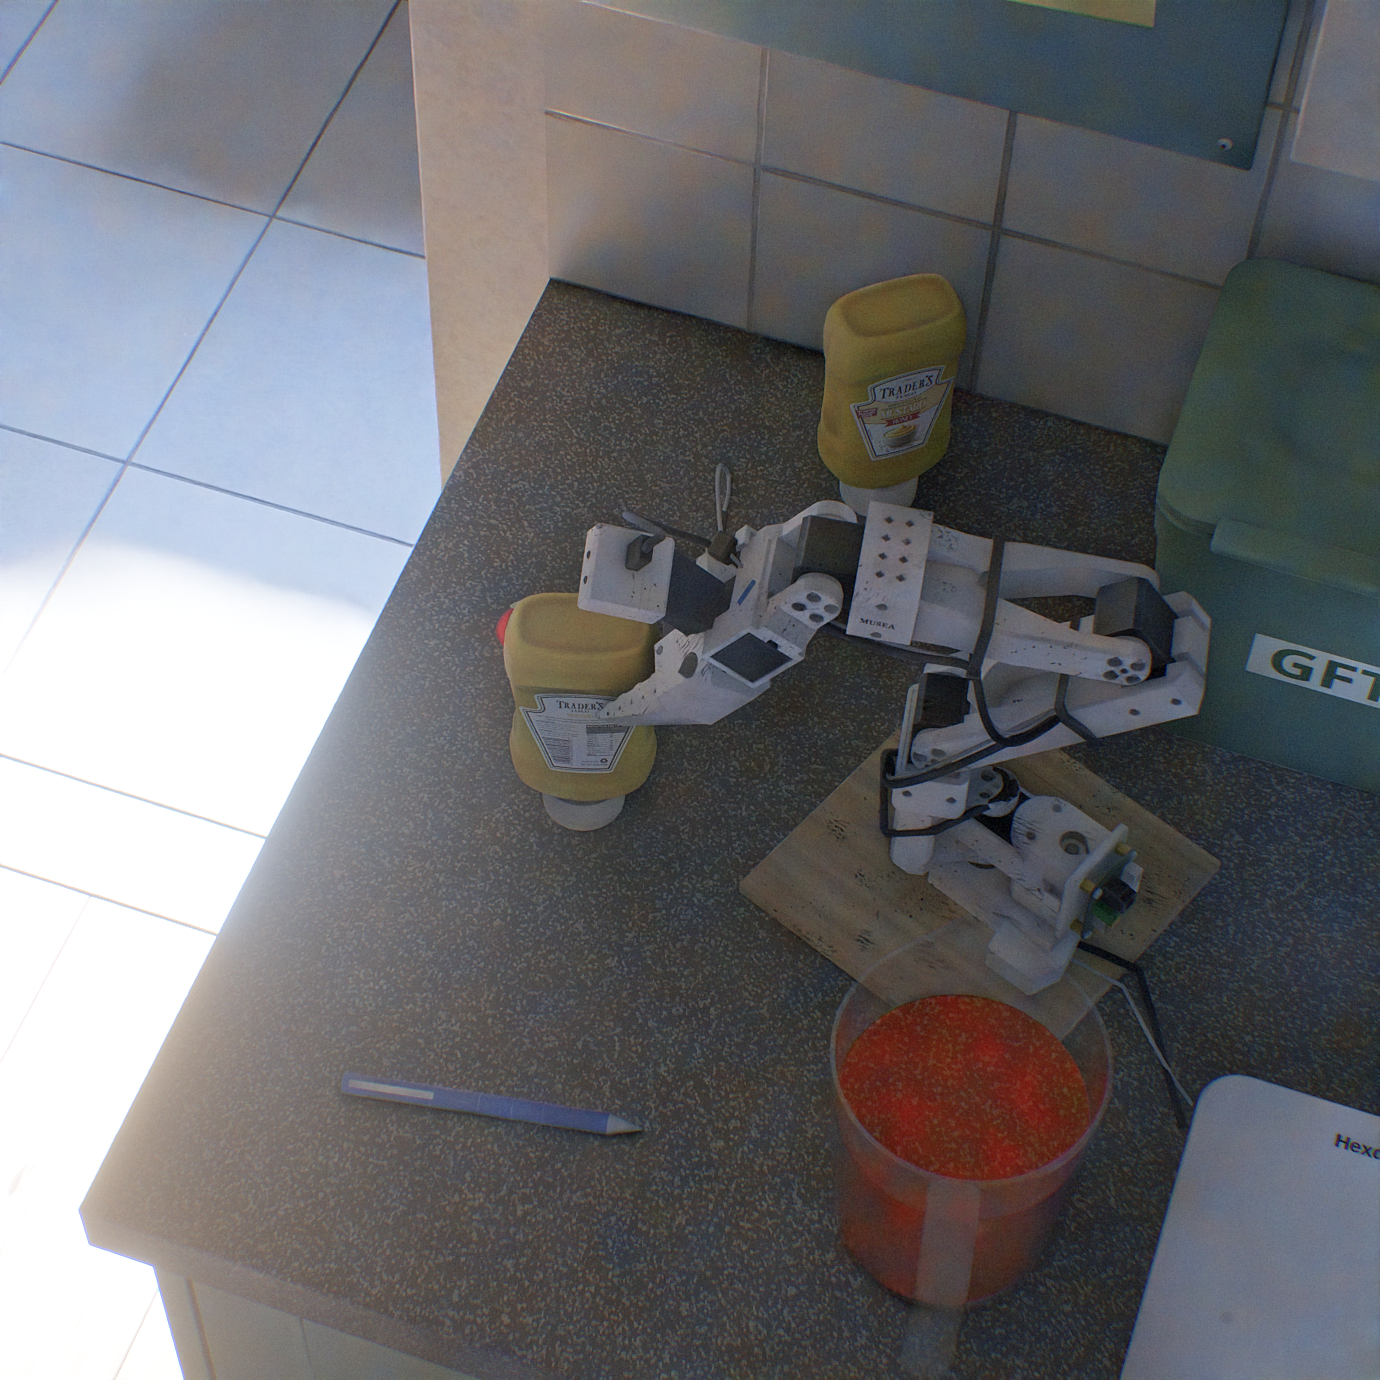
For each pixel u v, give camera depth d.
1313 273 1.517
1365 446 1.455
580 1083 1.472
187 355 2.937
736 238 1.693
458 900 1.530
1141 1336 1.383
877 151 1.606
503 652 1.618
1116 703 1.360
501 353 1.851
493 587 1.643
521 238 1.765
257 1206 1.432
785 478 1.690
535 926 1.522
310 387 2.916
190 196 3.057
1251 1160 1.435
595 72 1.631
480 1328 1.399
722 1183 1.443
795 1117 1.464
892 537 1.346
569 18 1.607
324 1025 1.488
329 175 3.077
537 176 1.720
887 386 1.585
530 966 1.509
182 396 2.907
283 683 2.718
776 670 1.372
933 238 1.642
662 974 1.507
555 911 1.527
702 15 1.564
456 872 1.539
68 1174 2.439
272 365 2.931
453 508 1.673
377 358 2.939
